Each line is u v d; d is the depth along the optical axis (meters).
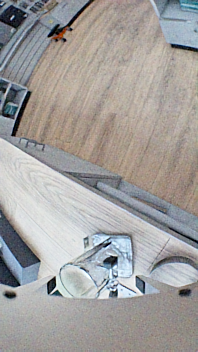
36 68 1.581
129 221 0.252
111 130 0.983
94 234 0.290
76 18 1.235
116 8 0.893
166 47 0.717
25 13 0.775
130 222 0.251
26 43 1.240
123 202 0.574
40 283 0.110
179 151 0.758
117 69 0.944
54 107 1.297
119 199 0.582
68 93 1.205
